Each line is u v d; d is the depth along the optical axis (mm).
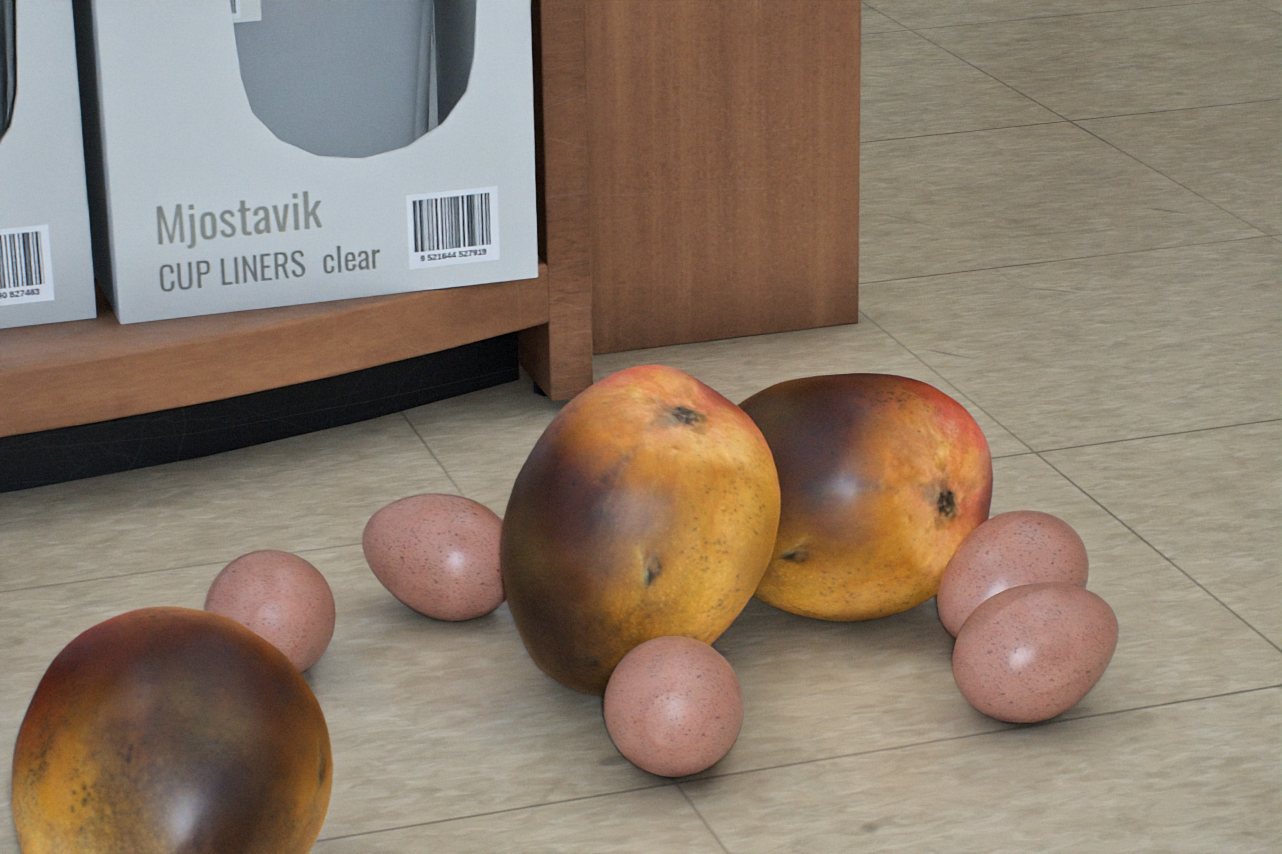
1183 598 1534
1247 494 1658
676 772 1344
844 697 1437
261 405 1741
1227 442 1729
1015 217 2124
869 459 1454
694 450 1389
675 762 1336
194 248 1659
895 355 1869
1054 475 1687
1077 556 1470
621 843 1310
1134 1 2705
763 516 1404
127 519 1648
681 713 1326
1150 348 1874
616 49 1818
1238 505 1644
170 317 1667
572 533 1378
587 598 1379
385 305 1692
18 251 1646
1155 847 1300
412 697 1443
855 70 1869
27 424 1610
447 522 1499
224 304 1674
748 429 1419
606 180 1843
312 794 1216
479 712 1428
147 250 1652
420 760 1384
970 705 1427
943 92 2432
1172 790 1347
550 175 1734
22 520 1649
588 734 1405
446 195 1692
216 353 1645
